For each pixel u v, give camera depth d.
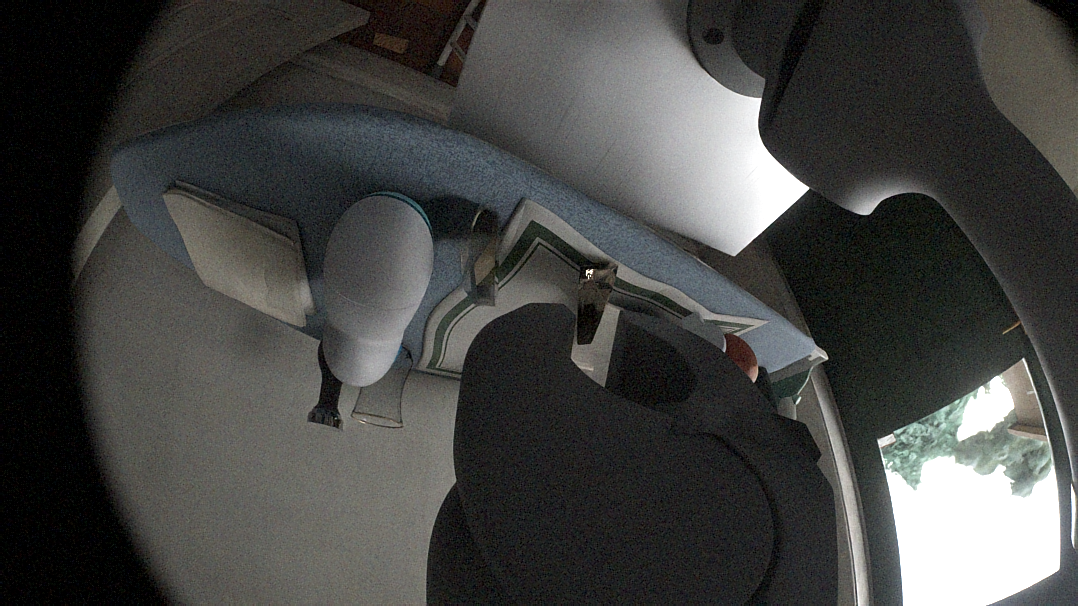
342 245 0.109
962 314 0.602
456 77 0.741
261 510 0.156
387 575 0.220
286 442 0.223
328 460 0.253
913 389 0.687
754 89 0.165
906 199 0.829
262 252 0.138
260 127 0.084
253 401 0.210
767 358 0.457
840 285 1.013
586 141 0.210
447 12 0.561
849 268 0.996
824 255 1.095
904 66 0.051
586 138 0.208
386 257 0.118
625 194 0.255
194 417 0.133
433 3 0.525
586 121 0.196
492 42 0.139
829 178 0.098
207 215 0.094
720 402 0.064
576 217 0.185
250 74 0.210
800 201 1.222
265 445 0.199
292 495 0.196
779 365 0.503
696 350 0.087
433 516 0.306
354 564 0.202
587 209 0.185
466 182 0.153
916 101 0.054
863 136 0.078
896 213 0.861
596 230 0.196
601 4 0.128
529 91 0.171
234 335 0.216
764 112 0.117
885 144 0.072
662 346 0.094
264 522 0.151
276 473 0.194
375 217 0.113
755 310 0.316
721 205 0.274
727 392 0.068
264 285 0.165
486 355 0.067
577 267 0.223
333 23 0.363
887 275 0.855
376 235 0.113
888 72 0.056
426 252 0.140
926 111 0.053
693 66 0.165
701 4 0.121
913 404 0.671
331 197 0.137
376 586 0.202
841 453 0.742
